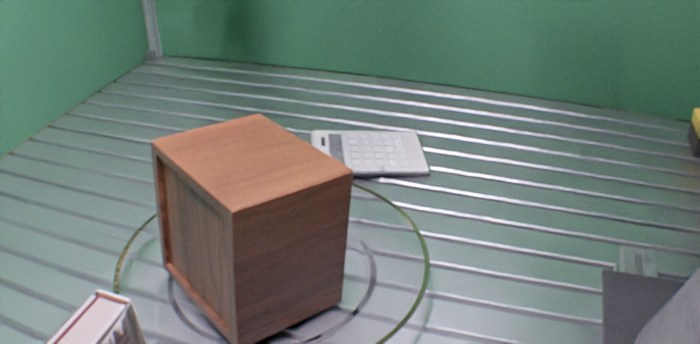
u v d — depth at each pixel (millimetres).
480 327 574
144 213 741
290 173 516
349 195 542
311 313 576
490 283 629
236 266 482
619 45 938
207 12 1148
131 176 818
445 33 1026
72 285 621
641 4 891
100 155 870
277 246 506
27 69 892
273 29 1124
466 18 1001
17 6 842
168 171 549
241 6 1119
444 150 873
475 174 817
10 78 859
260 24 1127
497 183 797
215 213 492
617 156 856
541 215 733
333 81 1093
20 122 897
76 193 780
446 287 626
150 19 1173
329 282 575
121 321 325
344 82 1087
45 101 947
